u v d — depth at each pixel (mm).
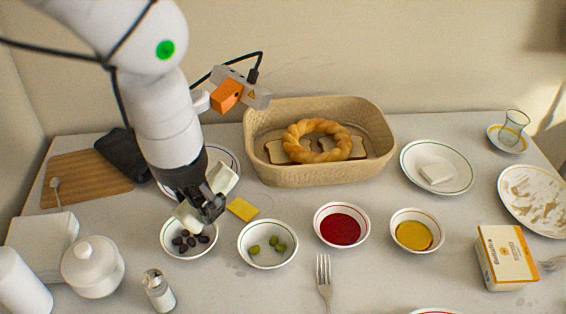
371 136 858
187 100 383
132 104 352
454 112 969
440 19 802
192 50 780
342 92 908
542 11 807
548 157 1199
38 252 565
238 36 774
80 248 513
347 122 899
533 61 909
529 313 557
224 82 487
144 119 362
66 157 788
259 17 752
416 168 799
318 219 670
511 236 612
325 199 735
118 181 743
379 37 818
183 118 386
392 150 732
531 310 560
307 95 901
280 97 895
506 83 951
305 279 607
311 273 615
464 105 986
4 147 682
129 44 271
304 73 858
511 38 854
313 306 572
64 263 527
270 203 723
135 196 721
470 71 910
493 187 771
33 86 768
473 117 956
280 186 751
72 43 720
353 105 877
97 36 255
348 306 573
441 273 618
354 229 665
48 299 527
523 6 795
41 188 722
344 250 650
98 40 258
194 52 784
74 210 686
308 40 803
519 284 567
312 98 856
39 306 502
